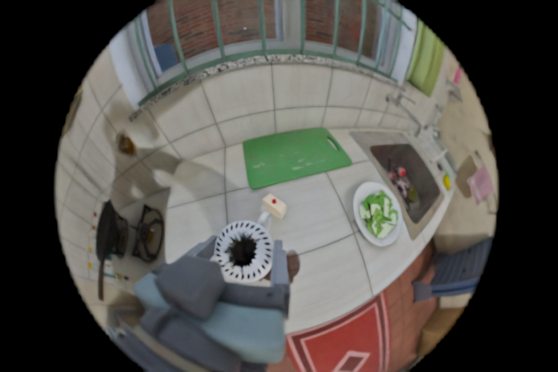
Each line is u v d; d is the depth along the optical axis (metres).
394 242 0.236
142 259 0.251
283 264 0.113
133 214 0.352
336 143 0.406
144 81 0.158
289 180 0.345
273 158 0.377
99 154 0.148
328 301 0.193
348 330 0.523
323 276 0.225
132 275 0.209
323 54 0.227
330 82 0.301
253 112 0.361
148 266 0.249
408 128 0.530
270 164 0.366
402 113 0.415
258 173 0.352
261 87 0.293
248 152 0.396
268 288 0.069
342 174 0.352
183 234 0.279
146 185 0.440
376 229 0.242
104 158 0.182
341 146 0.414
